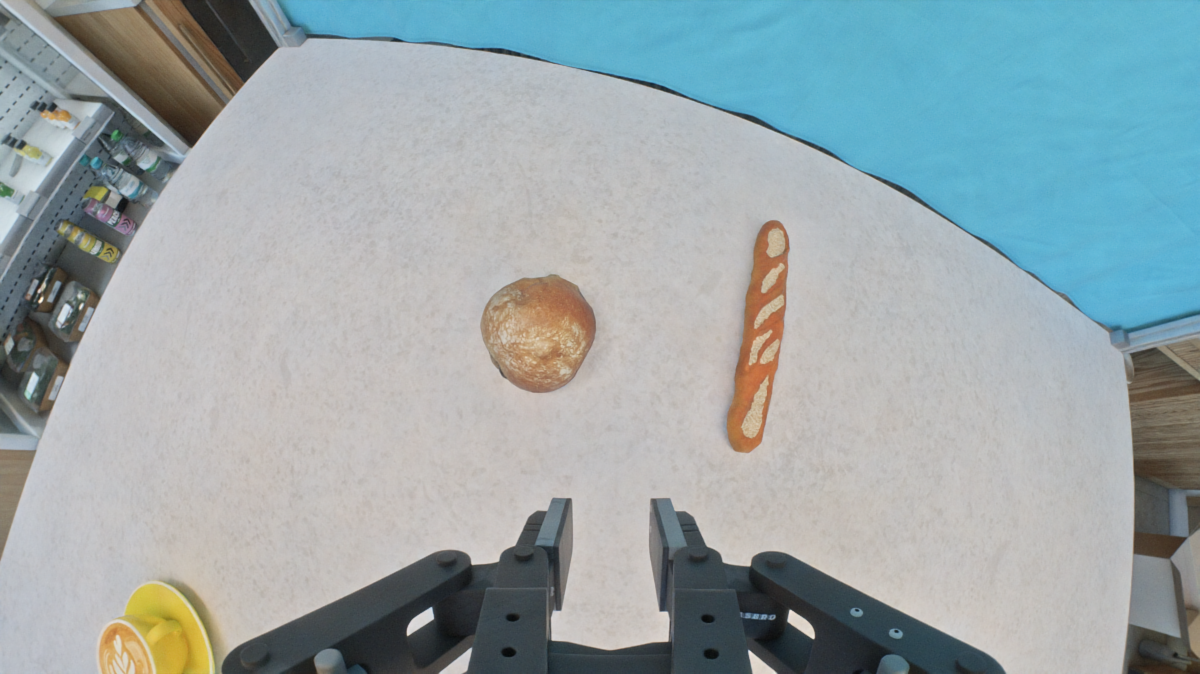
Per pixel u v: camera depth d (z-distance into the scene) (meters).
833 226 0.421
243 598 0.266
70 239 0.611
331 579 0.285
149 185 0.804
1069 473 0.349
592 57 0.448
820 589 0.067
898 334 0.387
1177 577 0.696
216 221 0.379
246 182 0.397
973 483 0.342
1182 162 0.189
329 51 0.474
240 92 0.448
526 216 0.397
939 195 0.427
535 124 0.434
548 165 0.417
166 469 0.292
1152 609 0.780
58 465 0.269
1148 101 0.174
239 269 0.363
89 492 0.268
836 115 0.404
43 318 0.654
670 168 0.426
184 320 0.341
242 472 0.303
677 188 0.418
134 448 0.292
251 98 0.443
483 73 0.459
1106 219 0.290
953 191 0.407
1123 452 0.362
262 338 0.343
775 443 0.347
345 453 0.320
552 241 0.390
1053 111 0.243
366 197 0.395
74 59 0.407
